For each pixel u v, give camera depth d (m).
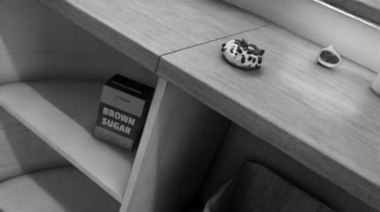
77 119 0.944
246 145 1.177
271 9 0.984
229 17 0.879
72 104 0.993
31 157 1.218
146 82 1.194
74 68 1.094
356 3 0.807
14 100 0.926
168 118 0.688
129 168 0.850
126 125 0.862
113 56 1.118
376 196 0.434
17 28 0.913
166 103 0.641
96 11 0.615
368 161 0.471
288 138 0.472
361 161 0.465
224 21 0.832
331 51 0.768
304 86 0.635
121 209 0.781
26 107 0.917
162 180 0.876
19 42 0.940
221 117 1.028
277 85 0.597
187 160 0.971
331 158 0.450
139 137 0.945
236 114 0.504
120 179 0.811
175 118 0.720
